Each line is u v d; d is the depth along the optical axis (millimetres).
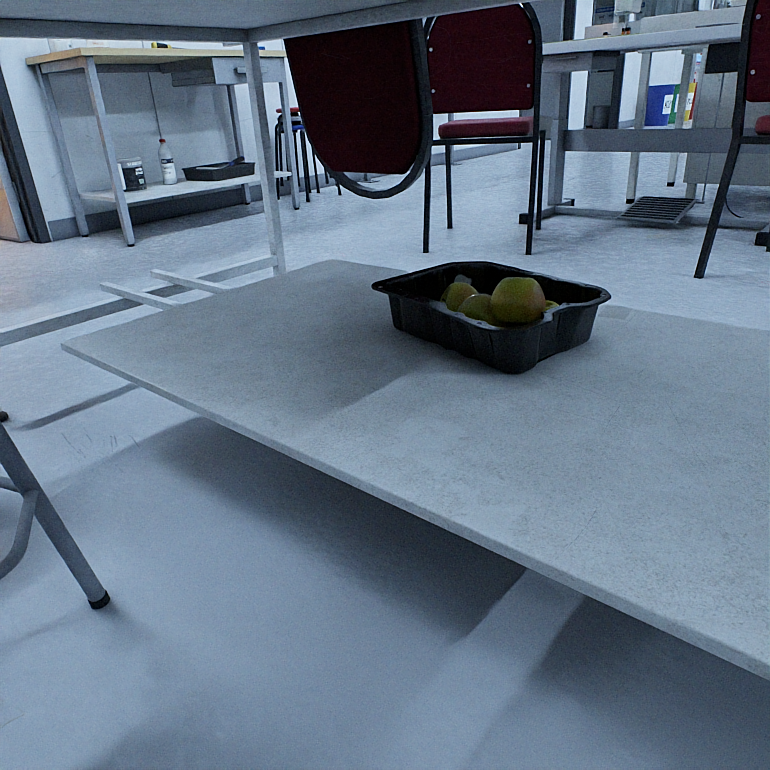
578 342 943
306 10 1290
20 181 3040
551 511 594
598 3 10711
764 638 448
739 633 453
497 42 2155
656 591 494
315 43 1508
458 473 662
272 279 1423
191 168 3504
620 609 496
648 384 831
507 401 807
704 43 2492
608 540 552
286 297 1287
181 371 957
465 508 606
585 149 2965
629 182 3249
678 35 2250
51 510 735
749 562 518
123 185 3073
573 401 798
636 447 690
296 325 1124
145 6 1122
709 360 890
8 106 2895
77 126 3157
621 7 2516
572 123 7331
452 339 954
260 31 1530
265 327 1123
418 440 729
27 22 1193
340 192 4132
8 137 2945
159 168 3546
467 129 2385
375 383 879
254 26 1510
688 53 3435
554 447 699
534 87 2203
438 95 2312
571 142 2996
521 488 631
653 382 835
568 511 593
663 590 495
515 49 2152
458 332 912
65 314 1382
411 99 1420
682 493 609
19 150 2973
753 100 1792
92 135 3223
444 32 2183
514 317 866
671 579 505
